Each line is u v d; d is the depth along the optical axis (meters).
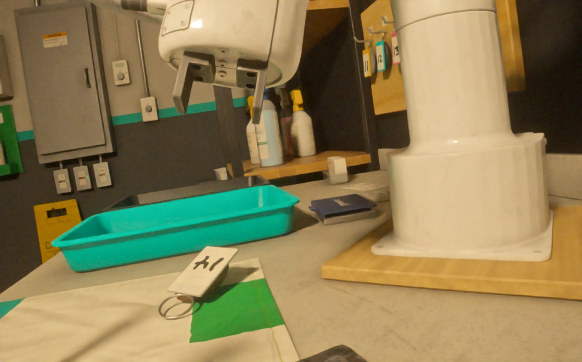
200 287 0.283
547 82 0.437
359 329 0.220
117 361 0.215
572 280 0.206
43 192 1.858
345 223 0.474
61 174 1.825
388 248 0.304
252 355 0.206
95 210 1.912
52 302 0.325
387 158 0.317
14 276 1.860
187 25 0.181
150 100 1.886
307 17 0.964
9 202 1.830
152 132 1.935
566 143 0.426
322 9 0.913
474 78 0.269
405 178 0.292
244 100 2.005
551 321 0.190
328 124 1.347
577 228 0.286
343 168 0.804
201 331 0.242
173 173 1.970
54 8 1.721
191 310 0.277
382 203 0.555
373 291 0.269
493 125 0.274
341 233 0.432
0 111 1.782
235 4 0.181
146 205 0.598
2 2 1.749
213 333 0.237
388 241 0.322
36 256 1.874
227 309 0.271
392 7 0.305
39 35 1.696
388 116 0.884
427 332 0.204
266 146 1.000
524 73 0.468
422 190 0.280
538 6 0.428
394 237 0.328
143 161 1.938
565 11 0.396
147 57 1.900
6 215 1.832
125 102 1.898
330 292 0.279
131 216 0.586
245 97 2.004
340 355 0.187
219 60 0.198
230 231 0.437
